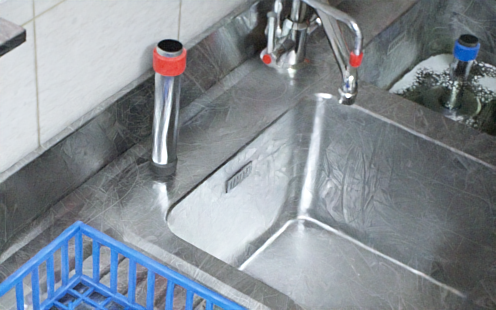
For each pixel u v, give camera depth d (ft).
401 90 6.581
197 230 5.345
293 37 5.704
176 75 4.804
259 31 5.851
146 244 4.851
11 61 4.342
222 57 5.648
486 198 5.442
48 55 4.522
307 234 6.138
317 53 5.962
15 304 4.554
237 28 5.634
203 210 5.301
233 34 5.629
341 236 6.126
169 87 4.837
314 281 5.878
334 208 6.089
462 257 5.724
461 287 5.823
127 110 5.128
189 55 5.361
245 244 5.897
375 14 6.268
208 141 5.378
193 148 5.334
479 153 5.393
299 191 6.109
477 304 4.657
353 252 6.048
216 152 5.319
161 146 5.067
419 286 5.880
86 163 5.052
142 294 4.654
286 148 5.777
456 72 6.626
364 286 5.865
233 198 5.518
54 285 4.672
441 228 5.709
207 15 5.432
